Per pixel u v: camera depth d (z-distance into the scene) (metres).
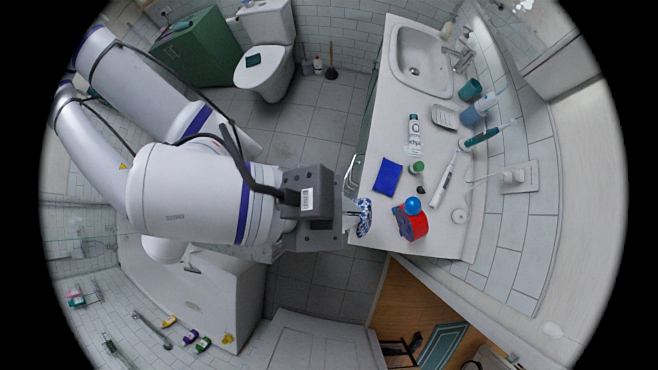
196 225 0.122
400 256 1.031
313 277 1.325
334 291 1.317
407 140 0.524
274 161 1.381
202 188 0.123
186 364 0.453
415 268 0.805
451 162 0.504
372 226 0.508
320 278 1.324
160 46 0.595
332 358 0.843
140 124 0.189
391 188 0.497
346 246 1.341
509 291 0.252
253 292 1.056
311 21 0.899
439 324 1.282
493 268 0.341
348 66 1.384
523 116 0.275
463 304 0.400
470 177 0.518
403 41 0.648
